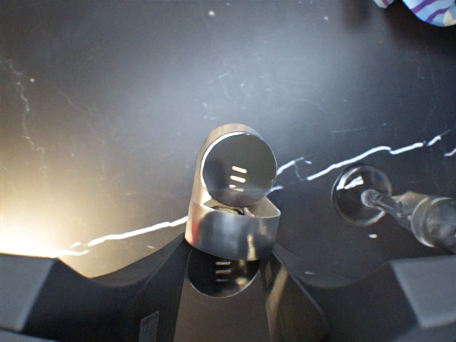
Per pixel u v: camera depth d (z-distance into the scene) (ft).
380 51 0.754
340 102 0.768
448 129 0.784
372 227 0.811
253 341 0.843
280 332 0.313
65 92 0.746
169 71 0.748
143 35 0.735
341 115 0.772
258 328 0.838
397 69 0.760
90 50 0.735
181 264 0.415
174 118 0.762
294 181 0.789
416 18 0.744
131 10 0.726
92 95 0.749
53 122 0.754
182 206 0.789
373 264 0.824
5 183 0.769
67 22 0.724
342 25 0.744
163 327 0.310
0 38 0.720
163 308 0.309
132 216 0.789
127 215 0.788
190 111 0.761
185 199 0.787
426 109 0.775
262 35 0.743
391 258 0.824
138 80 0.748
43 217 0.783
